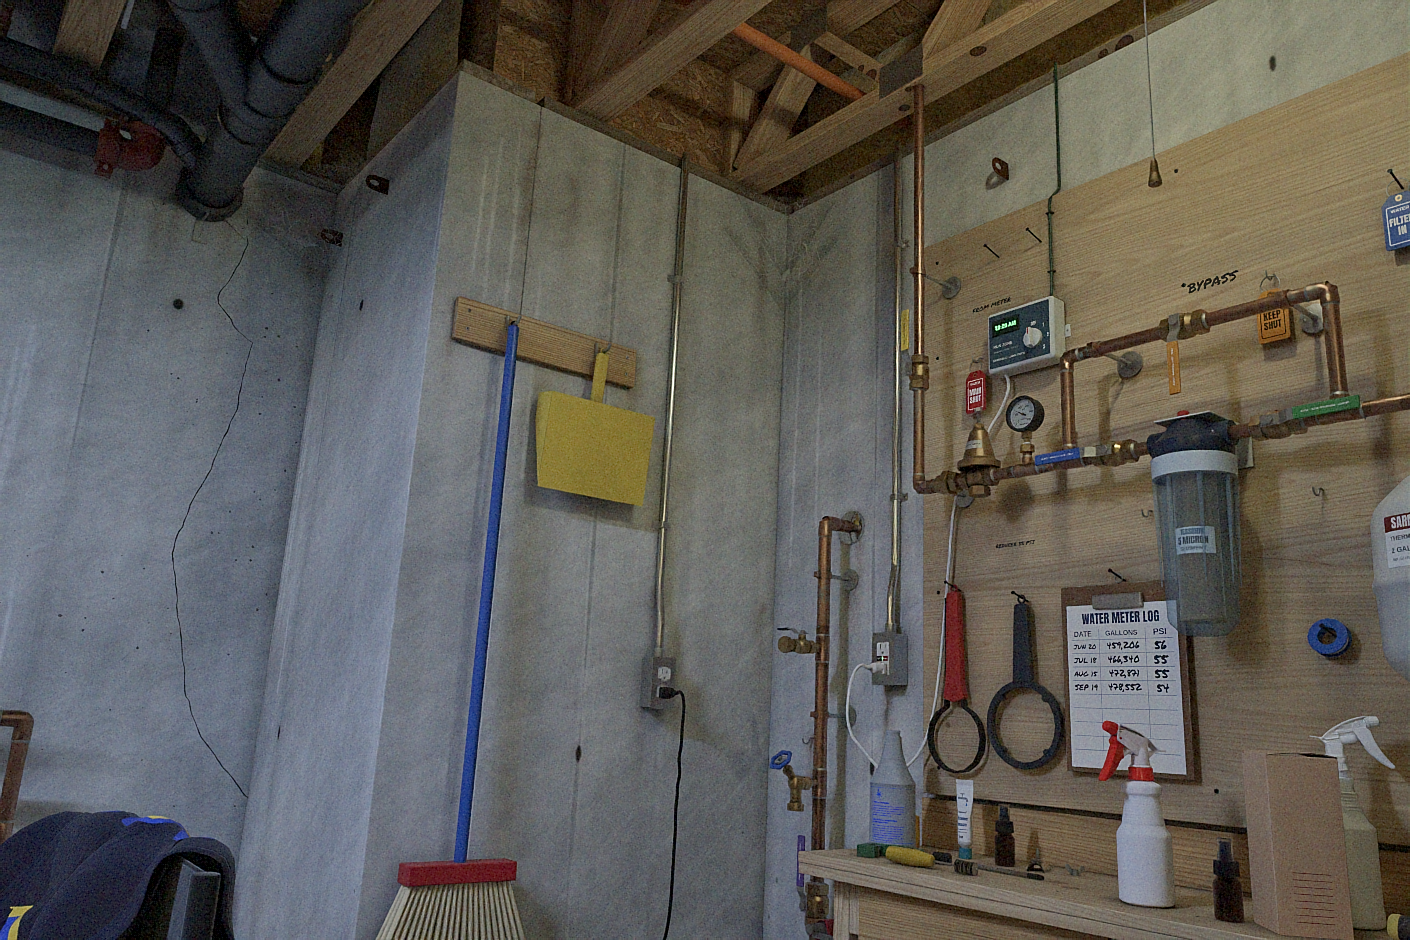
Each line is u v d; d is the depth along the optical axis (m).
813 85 2.662
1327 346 1.487
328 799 2.025
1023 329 2.000
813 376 2.581
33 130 2.249
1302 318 1.631
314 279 2.723
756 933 2.350
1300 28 1.767
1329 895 1.257
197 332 2.521
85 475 2.325
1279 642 1.572
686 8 2.101
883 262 2.462
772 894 2.357
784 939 2.302
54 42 2.476
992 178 2.245
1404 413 1.498
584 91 2.399
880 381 2.395
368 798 1.874
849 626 2.326
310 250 2.729
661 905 2.207
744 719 2.426
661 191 2.525
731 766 2.381
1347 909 1.251
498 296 2.195
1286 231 1.682
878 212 2.508
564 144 2.366
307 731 2.191
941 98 2.473
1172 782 1.659
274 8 2.672
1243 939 1.246
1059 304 1.976
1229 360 1.716
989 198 2.241
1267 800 1.297
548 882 2.054
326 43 1.933
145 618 2.354
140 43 2.574
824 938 1.853
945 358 2.203
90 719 2.257
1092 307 1.942
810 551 2.471
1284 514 1.602
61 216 2.377
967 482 1.941
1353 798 1.373
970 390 2.102
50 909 1.146
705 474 2.470
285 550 2.559
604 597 2.240
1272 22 1.809
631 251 2.438
